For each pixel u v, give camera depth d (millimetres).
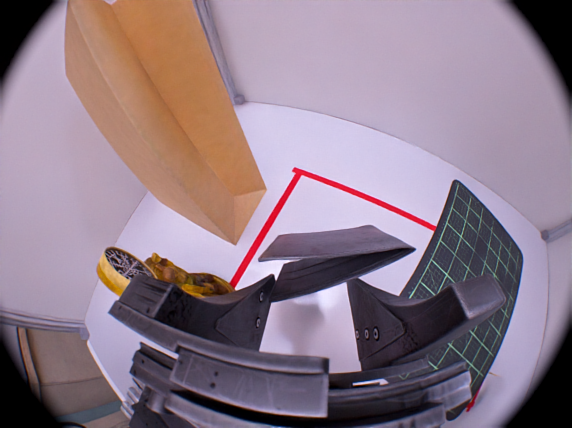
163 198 293
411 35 162
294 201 334
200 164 177
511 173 197
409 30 156
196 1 207
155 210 370
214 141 195
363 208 310
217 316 57
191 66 116
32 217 112
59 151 148
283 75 392
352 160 363
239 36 315
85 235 252
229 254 301
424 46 165
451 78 179
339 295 249
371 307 76
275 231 311
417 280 233
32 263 108
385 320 58
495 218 240
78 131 174
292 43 296
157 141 111
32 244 112
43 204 136
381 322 62
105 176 274
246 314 82
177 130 135
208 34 302
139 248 327
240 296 83
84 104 118
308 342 221
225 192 242
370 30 198
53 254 167
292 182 353
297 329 233
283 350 219
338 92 368
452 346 159
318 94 402
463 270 217
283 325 238
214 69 133
